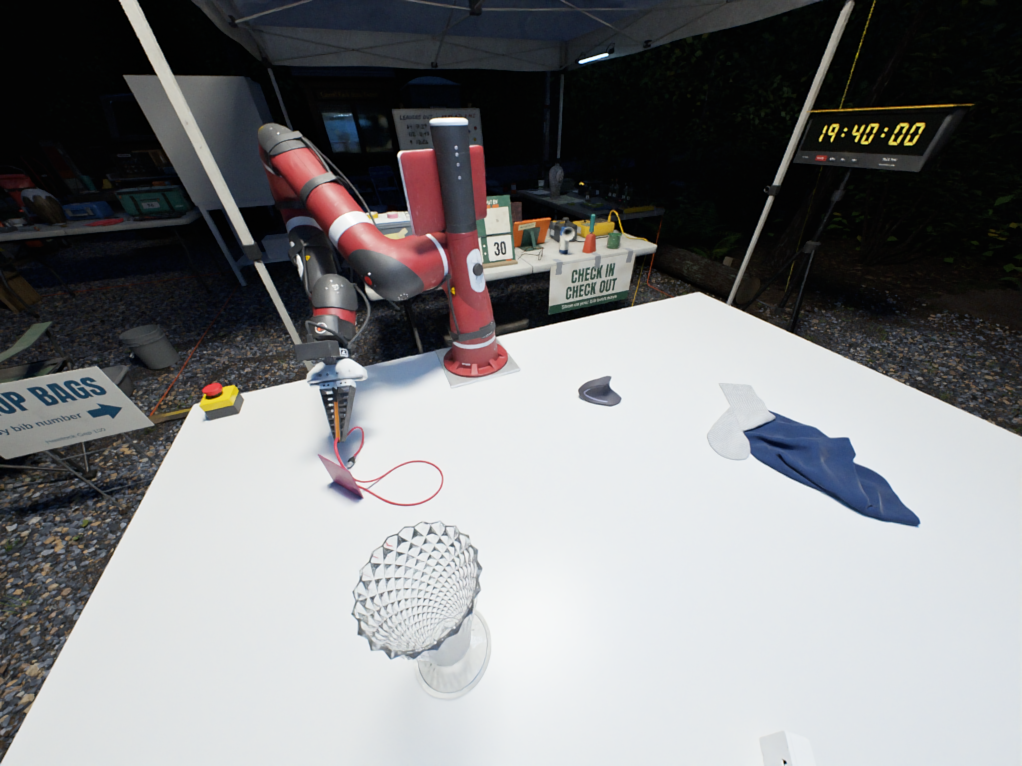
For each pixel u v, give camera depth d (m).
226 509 0.683
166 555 0.611
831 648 0.482
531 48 3.642
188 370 2.485
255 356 2.626
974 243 3.448
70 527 1.510
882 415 0.854
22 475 1.744
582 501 0.679
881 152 1.642
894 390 0.930
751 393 0.928
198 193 3.238
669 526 0.633
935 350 2.480
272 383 2.343
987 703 0.433
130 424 1.364
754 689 0.449
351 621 0.522
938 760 0.396
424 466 0.759
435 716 0.436
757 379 0.984
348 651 0.492
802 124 1.965
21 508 1.577
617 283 2.210
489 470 0.746
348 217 0.758
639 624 0.510
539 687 0.456
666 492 0.691
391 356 2.581
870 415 0.855
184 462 0.784
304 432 0.853
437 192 0.767
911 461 0.738
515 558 0.592
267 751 0.414
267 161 0.779
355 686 0.461
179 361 2.594
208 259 4.705
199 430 0.868
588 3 2.938
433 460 0.772
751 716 0.429
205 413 0.880
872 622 0.505
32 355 2.710
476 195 0.861
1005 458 0.739
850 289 3.384
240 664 0.483
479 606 0.534
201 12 17.480
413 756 0.408
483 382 1.003
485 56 3.536
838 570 0.564
